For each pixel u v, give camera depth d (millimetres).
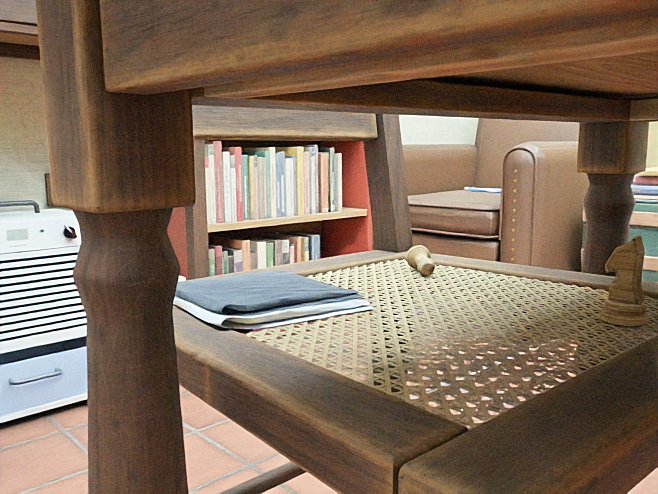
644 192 1846
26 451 1252
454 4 135
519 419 287
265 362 365
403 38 146
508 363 372
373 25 152
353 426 280
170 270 303
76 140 276
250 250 1907
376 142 751
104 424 302
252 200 1841
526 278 613
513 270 634
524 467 244
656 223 1722
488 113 453
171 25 222
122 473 303
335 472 279
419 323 458
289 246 1974
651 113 587
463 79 452
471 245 1995
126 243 291
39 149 1648
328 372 348
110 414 300
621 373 344
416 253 649
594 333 431
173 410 315
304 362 365
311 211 2008
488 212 1933
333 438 278
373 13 152
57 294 1387
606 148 641
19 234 1316
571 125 2395
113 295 290
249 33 189
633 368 352
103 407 302
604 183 653
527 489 228
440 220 2055
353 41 158
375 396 314
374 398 312
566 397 311
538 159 1803
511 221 1857
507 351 395
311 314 476
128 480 304
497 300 525
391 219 746
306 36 170
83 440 1295
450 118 2801
